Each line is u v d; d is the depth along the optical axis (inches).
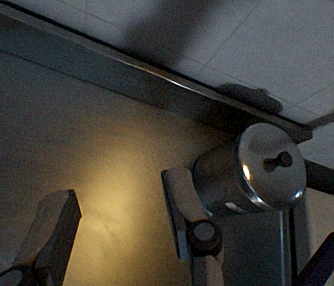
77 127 16.84
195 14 13.42
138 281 14.66
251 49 14.98
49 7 14.44
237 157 14.04
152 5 13.32
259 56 15.37
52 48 15.78
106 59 15.95
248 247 18.54
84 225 14.67
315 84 16.84
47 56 16.56
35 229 3.45
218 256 3.09
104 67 16.70
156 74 16.69
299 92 17.80
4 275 2.80
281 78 16.81
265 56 15.30
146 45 15.95
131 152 17.73
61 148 15.87
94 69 17.05
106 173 16.41
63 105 17.04
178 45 15.55
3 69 16.35
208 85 18.61
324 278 13.63
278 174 14.50
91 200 15.37
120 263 14.65
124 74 17.05
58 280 3.19
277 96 18.57
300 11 12.39
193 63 16.78
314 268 13.75
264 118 19.45
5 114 15.31
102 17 14.51
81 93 17.95
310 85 16.99
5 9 14.03
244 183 13.58
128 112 18.92
